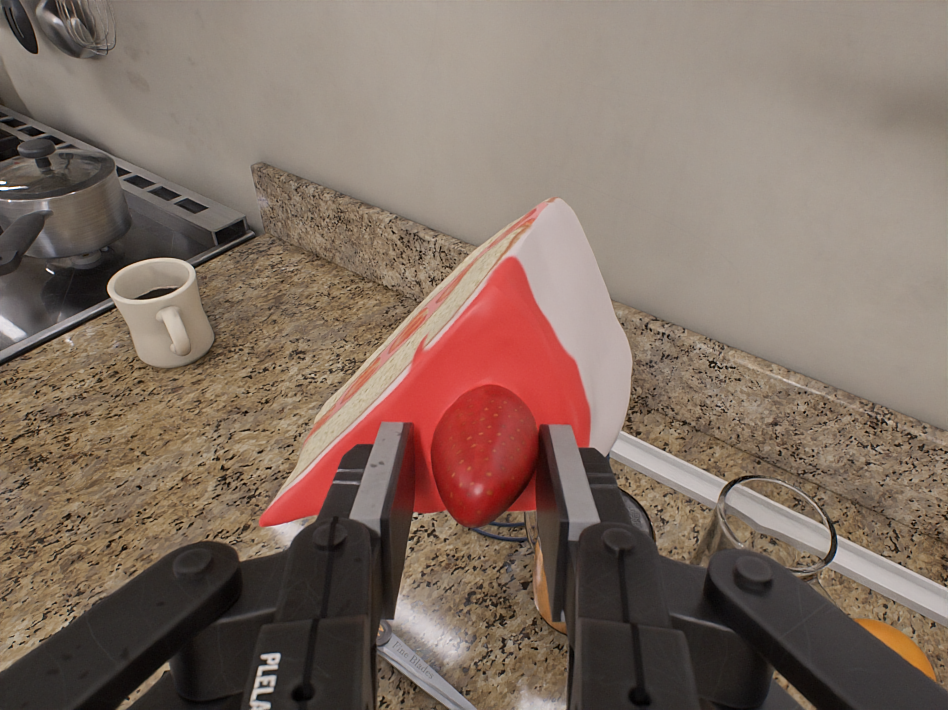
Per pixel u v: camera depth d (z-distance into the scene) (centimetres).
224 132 82.4
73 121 105.4
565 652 44.1
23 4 93.8
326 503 10.8
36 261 79.5
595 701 6.1
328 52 64.4
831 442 53.5
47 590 45.7
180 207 85.8
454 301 14.7
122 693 7.0
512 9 50.6
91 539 49.0
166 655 7.5
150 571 8.4
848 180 43.5
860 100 40.5
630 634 6.9
